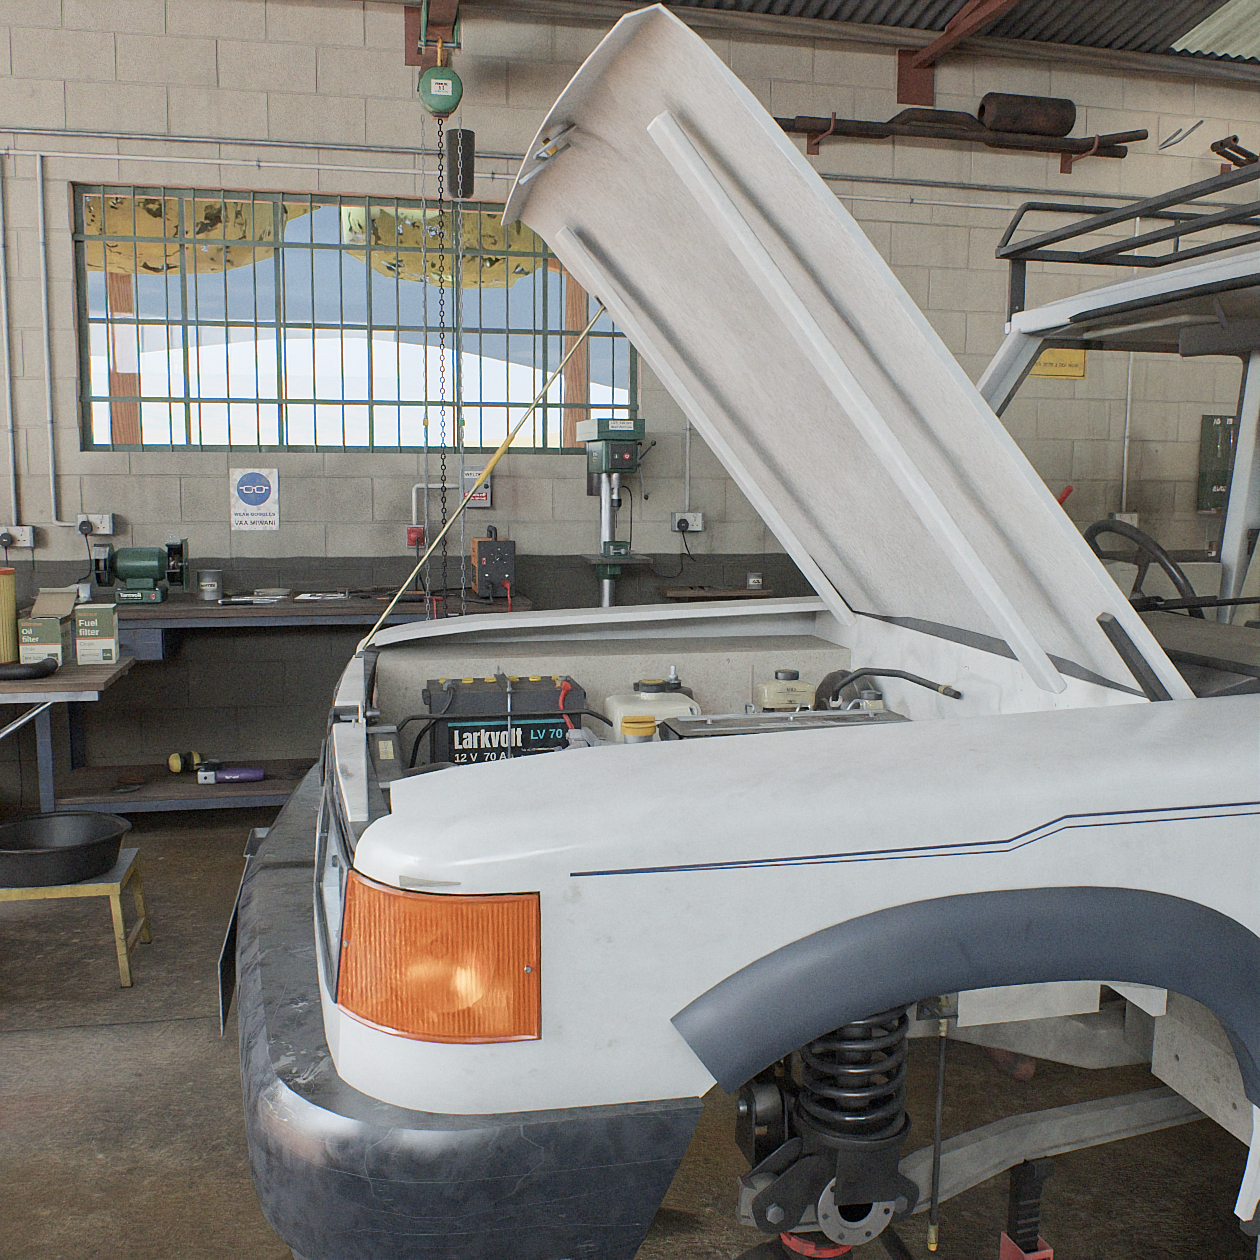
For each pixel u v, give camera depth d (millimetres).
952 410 1603
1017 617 1789
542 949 1238
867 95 5653
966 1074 2948
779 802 1286
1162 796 1375
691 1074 1284
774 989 1272
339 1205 1232
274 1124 1286
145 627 4716
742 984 1271
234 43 5040
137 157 4994
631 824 1251
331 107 5155
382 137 5215
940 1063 1781
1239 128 6088
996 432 1539
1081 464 6125
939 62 5708
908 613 2533
